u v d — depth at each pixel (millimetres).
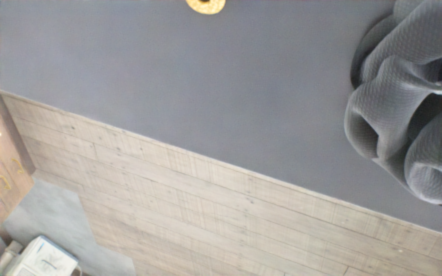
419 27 120
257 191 1843
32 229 3235
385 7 140
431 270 1784
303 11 152
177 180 2014
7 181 2210
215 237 2270
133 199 2308
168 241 2516
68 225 2912
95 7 187
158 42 187
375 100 133
